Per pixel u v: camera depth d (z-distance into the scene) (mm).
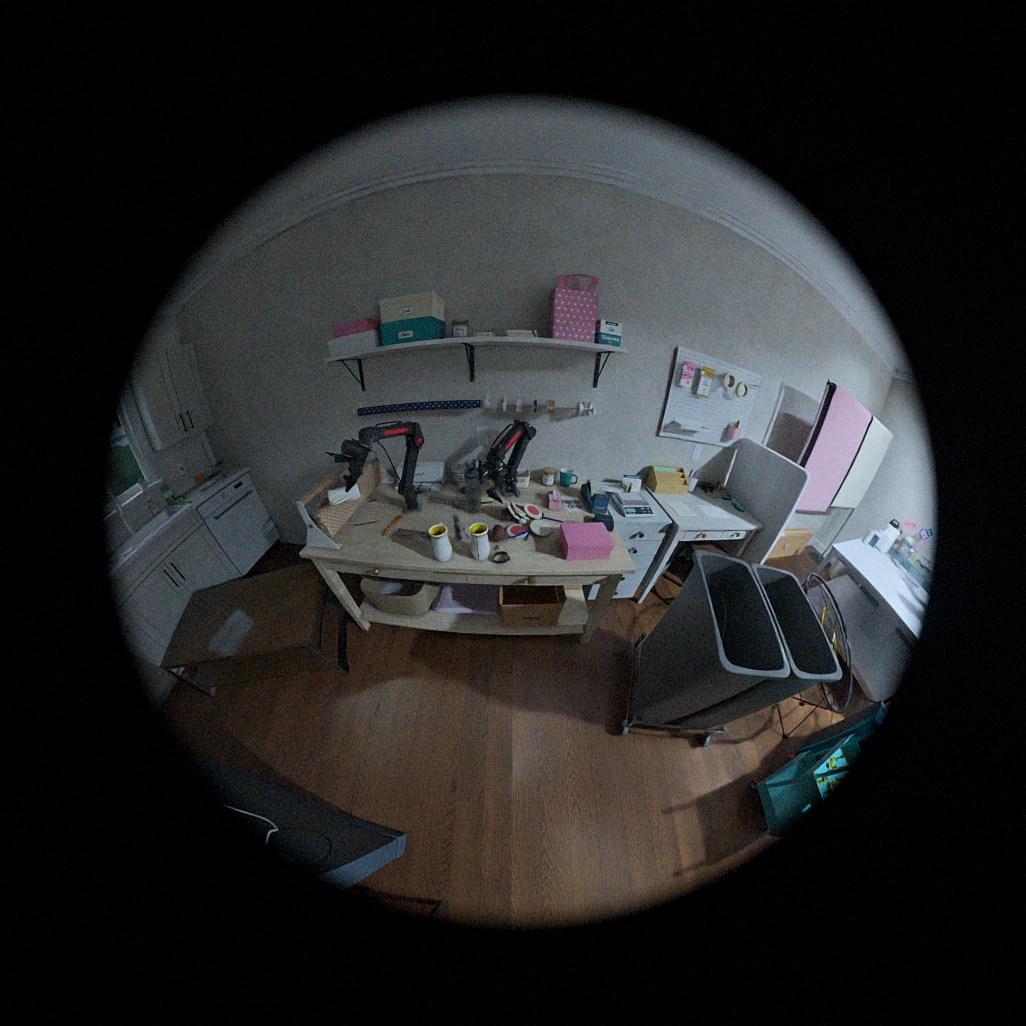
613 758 792
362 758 707
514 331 893
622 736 880
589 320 890
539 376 1200
